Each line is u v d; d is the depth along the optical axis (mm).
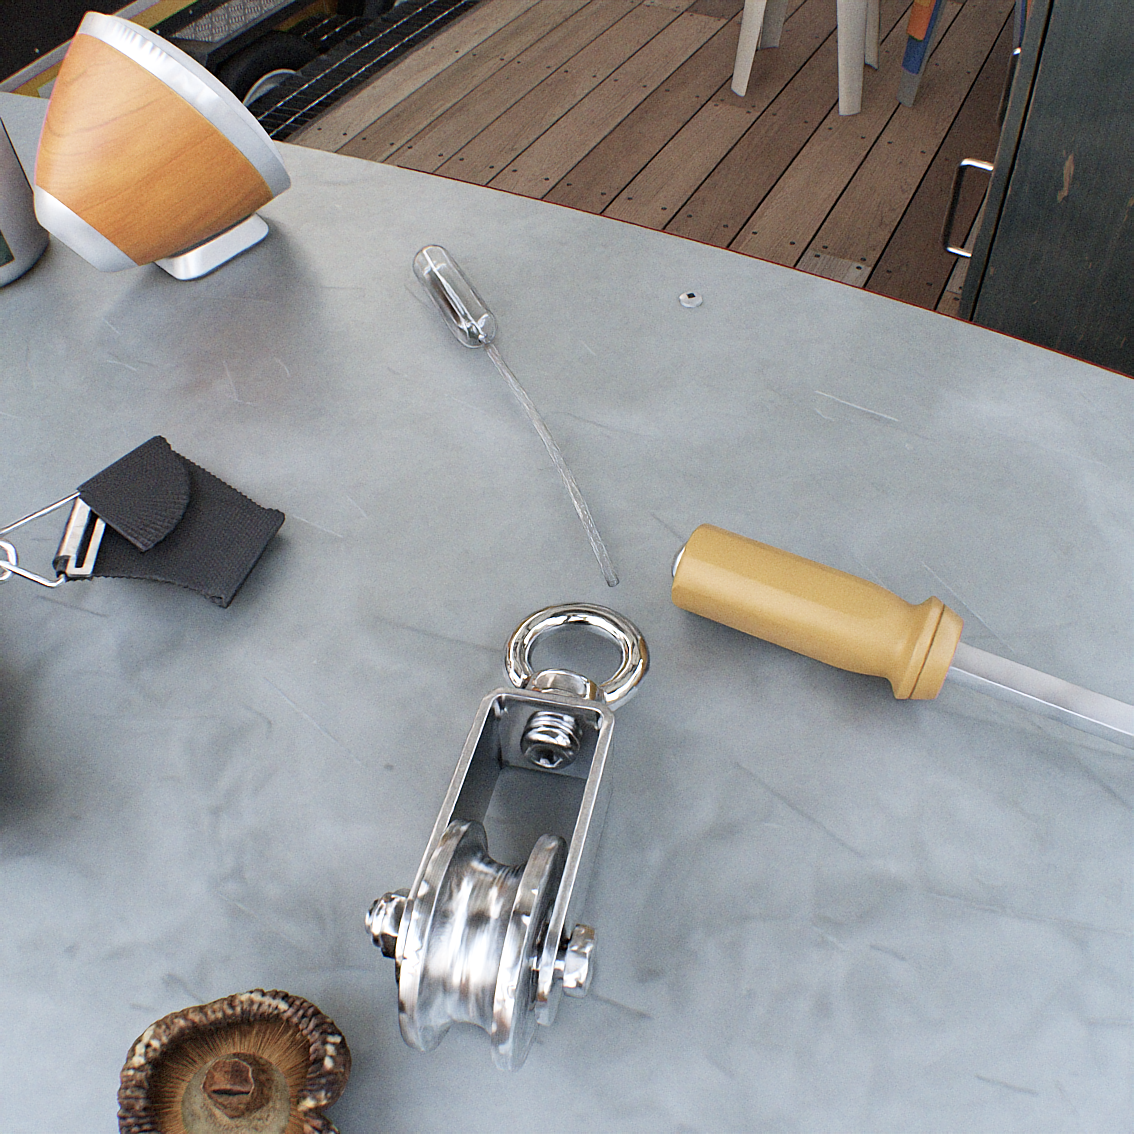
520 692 219
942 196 2074
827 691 245
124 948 211
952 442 294
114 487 278
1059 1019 191
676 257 356
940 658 223
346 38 2741
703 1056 193
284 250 374
